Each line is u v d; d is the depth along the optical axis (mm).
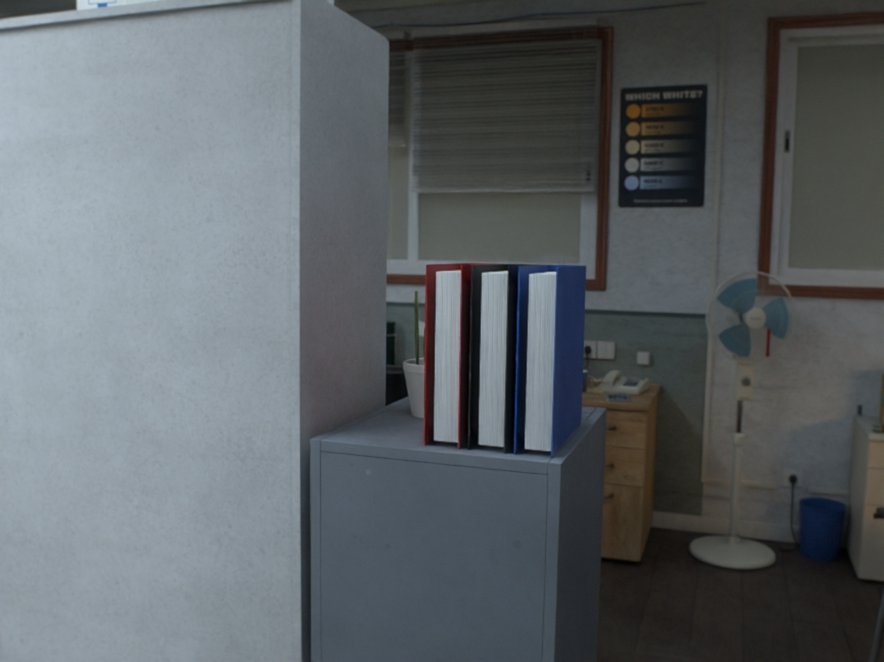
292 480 1522
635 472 3646
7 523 1779
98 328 1651
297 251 1478
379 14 4492
